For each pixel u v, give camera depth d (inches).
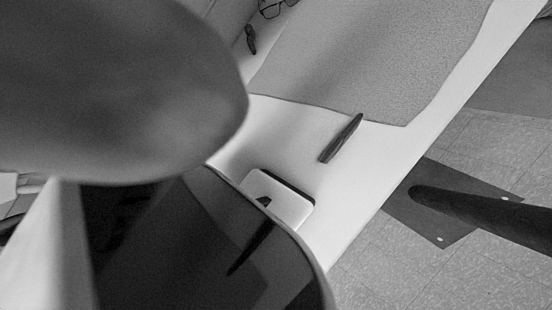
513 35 6.95
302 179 9.60
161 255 2.14
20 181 11.83
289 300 2.32
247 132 12.89
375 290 30.95
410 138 7.64
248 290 2.20
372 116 8.55
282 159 10.64
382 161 7.92
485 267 25.65
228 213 3.80
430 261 28.64
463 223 27.77
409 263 29.81
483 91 31.74
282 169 10.43
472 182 28.64
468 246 27.08
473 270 26.12
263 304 2.11
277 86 12.54
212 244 2.70
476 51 7.40
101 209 2.41
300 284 2.69
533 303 22.82
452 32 7.92
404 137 7.77
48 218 2.07
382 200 7.49
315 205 8.82
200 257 2.36
